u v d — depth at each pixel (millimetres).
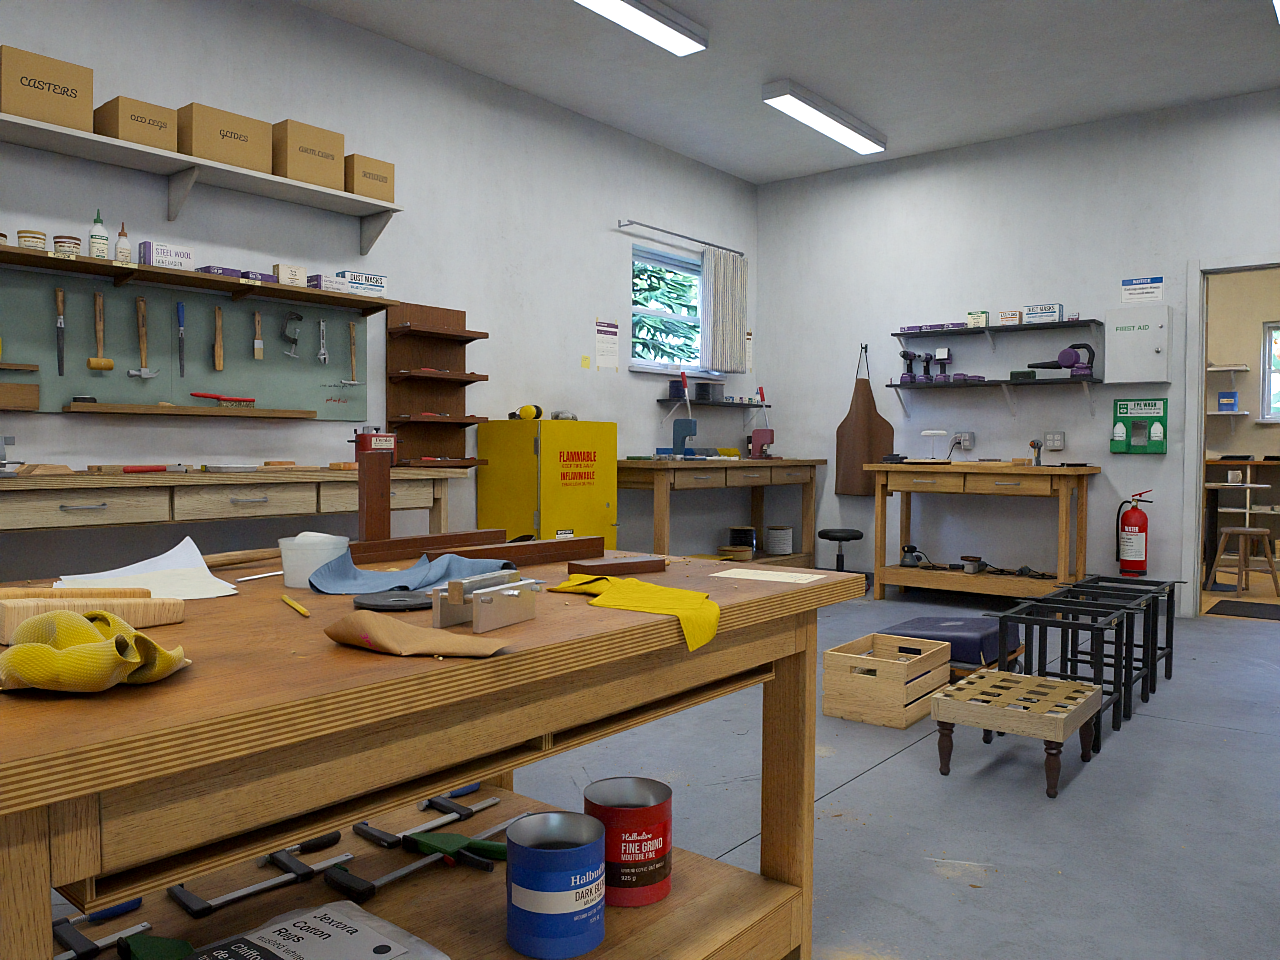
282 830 943
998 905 2026
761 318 7312
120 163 3668
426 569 1544
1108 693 3307
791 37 4649
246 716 790
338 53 4461
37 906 720
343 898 1603
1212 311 8316
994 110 5620
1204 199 5405
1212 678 4046
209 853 886
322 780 915
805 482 6842
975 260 6260
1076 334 5870
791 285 7140
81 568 3643
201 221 3977
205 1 3956
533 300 5496
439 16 4435
